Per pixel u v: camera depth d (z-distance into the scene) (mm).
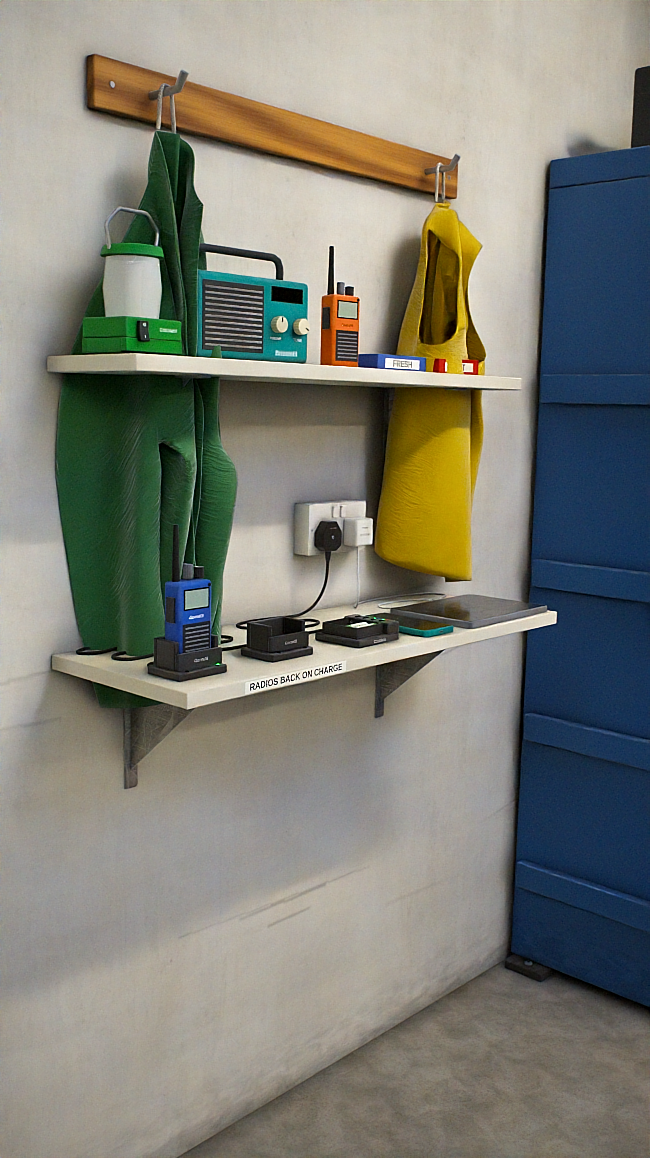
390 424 2027
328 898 2130
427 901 2376
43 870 1638
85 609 1622
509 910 2630
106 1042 1766
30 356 1520
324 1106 2064
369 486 2074
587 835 2459
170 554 1590
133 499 1576
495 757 2504
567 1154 1941
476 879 2507
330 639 1719
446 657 2319
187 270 1554
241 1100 2017
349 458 2024
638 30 2586
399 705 2221
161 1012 1846
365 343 2018
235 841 1926
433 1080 2152
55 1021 1687
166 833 1807
